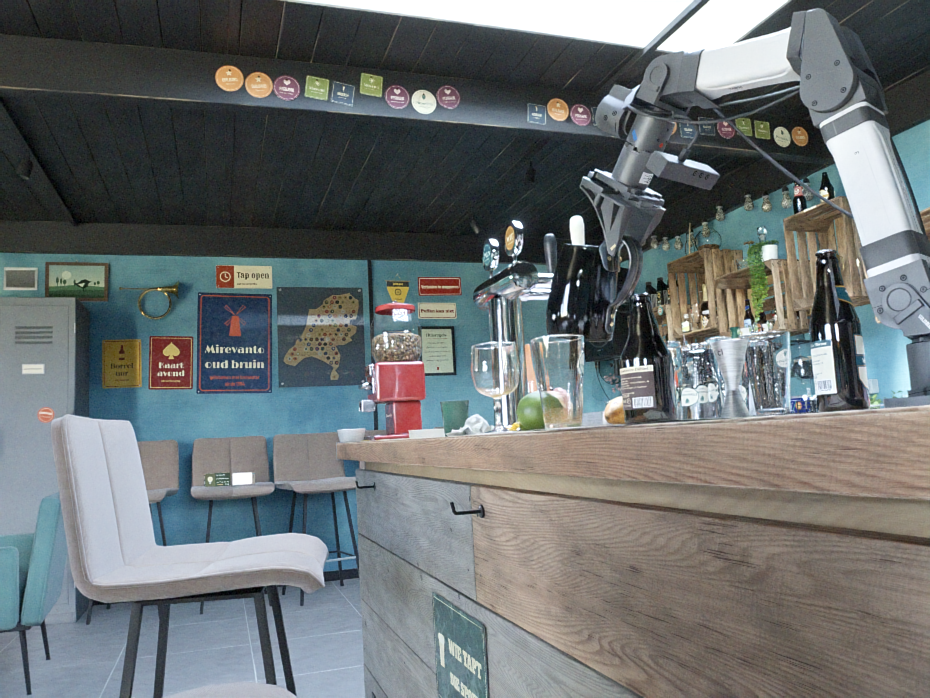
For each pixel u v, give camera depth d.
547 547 0.930
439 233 5.596
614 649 0.773
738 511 0.626
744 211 4.576
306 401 5.172
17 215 4.590
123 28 2.635
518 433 0.885
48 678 3.075
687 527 0.649
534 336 5.801
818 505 0.540
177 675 3.061
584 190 1.108
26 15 2.508
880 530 0.488
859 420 0.409
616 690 0.767
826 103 0.821
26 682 2.868
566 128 3.310
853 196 0.816
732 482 0.514
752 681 0.569
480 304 1.800
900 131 3.468
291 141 3.766
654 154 0.986
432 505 1.428
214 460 4.714
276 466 4.730
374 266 5.460
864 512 0.501
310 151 3.885
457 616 1.273
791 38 0.855
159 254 4.944
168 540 4.768
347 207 4.853
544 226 5.562
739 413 0.910
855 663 0.474
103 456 1.522
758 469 0.488
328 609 4.185
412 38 2.837
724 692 0.601
